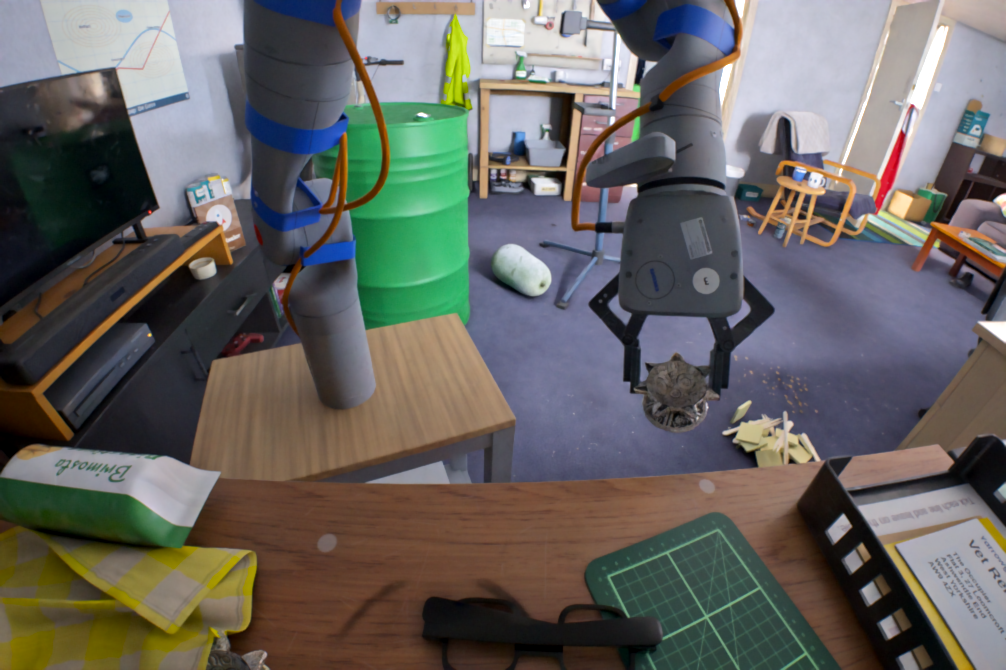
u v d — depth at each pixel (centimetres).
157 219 133.5
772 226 321.9
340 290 51.2
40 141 69.5
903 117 280.6
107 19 98.7
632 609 24.9
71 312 67.1
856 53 313.6
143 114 121.3
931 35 242.4
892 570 21.3
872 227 347.4
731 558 27.7
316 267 52.8
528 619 23.6
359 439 56.7
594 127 302.3
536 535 29.5
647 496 32.5
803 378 165.5
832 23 299.8
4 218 63.2
